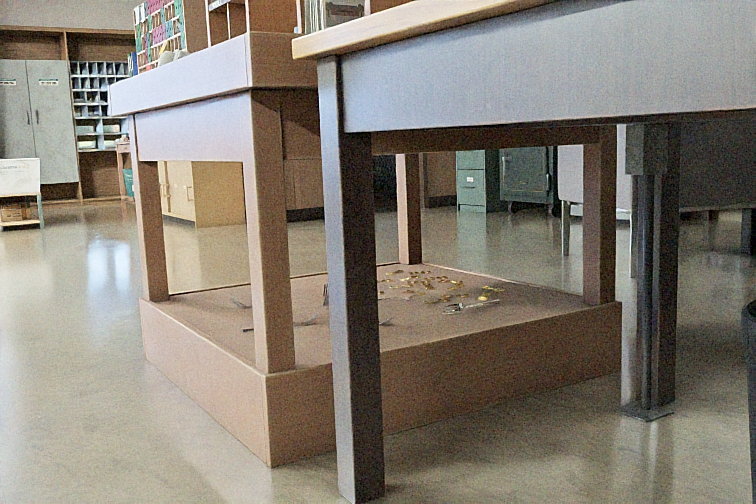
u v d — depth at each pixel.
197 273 3.806
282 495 1.366
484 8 0.832
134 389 2.005
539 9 0.813
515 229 5.046
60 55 8.871
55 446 1.638
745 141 3.239
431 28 0.960
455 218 5.876
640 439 1.549
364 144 1.240
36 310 3.066
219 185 5.972
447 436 1.605
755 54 0.613
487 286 2.238
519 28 0.843
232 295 2.283
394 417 1.625
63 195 9.057
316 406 1.520
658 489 1.331
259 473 1.462
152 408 1.852
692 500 1.287
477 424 1.665
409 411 1.644
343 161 1.223
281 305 1.467
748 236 3.725
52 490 1.425
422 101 1.019
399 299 2.129
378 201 7.794
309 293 2.266
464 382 1.717
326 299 2.135
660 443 1.525
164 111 1.887
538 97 0.830
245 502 1.345
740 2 0.619
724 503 1.272
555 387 1.874
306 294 2.253
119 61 9.223
